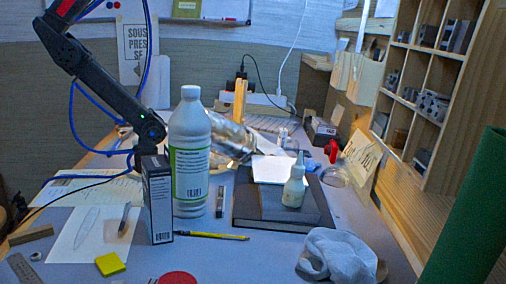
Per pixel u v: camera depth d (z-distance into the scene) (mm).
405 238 733
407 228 726
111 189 792
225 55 1351
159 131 774
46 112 1485
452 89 432
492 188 314
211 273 585
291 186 670
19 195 1597
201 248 637
